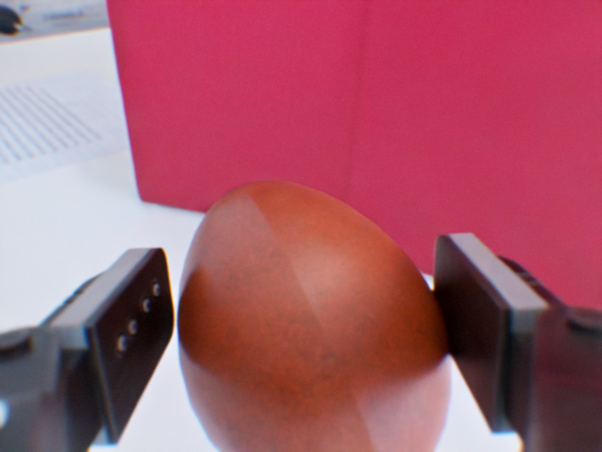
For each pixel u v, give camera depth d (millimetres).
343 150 228
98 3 772
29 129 380
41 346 62
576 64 169
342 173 235
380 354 82
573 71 170
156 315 97
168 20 222
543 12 165
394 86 202
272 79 221
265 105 229
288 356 81
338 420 79
